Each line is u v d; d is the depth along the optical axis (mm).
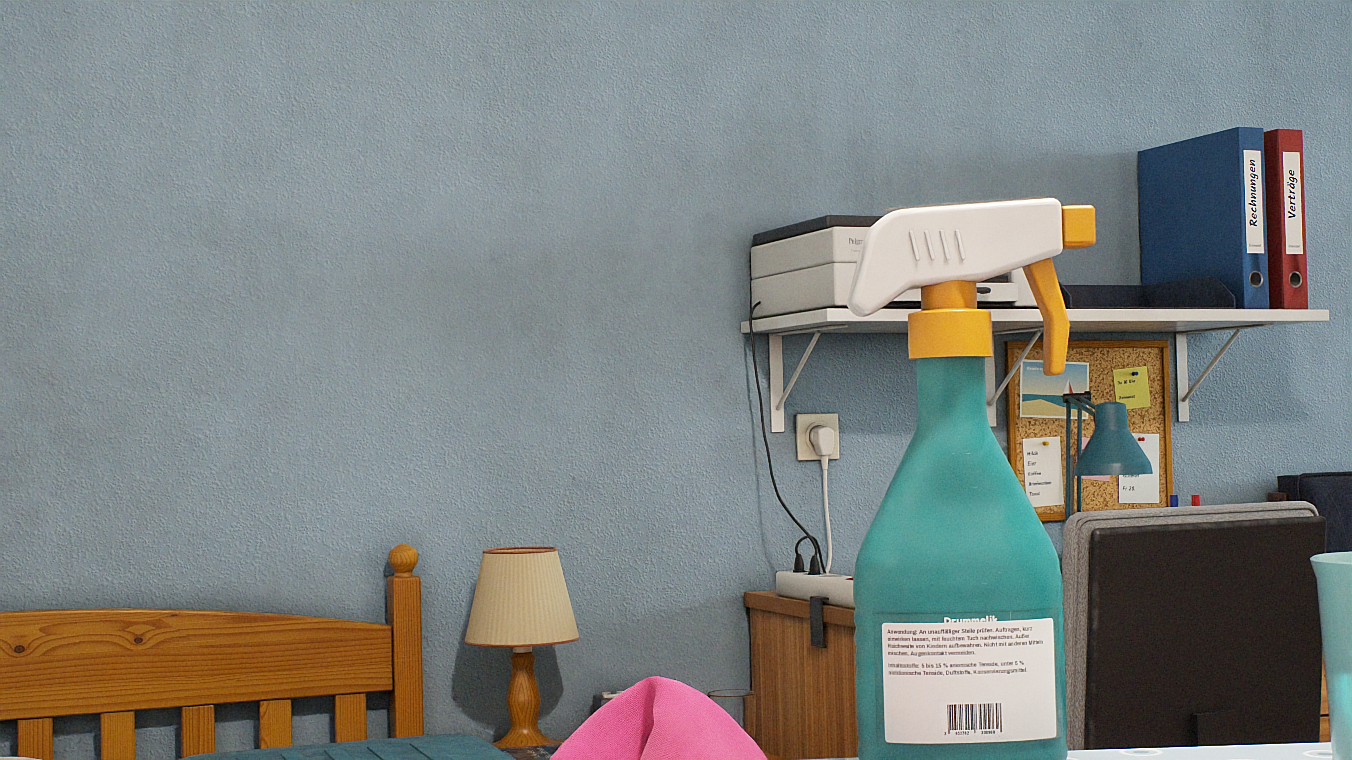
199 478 2789
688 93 3113
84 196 2739
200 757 2101
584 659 3011
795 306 2967
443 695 2920
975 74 3327
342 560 2867
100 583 2730
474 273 2962
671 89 3102
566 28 3034
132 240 2763
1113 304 3331
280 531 2832
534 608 2773
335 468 2867
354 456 2879
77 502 2721
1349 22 3657
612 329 3048
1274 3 3588
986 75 3336
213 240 2808
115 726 2685
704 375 3107
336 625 2807
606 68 3059
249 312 2825
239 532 2809
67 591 2712
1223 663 2472
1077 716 2408
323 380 2864
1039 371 3348
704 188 3119
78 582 2718
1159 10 3484
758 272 3098
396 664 2832
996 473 711
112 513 2740
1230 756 738
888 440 3236
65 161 2730
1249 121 3556
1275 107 3580
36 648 2643
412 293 2922
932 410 718
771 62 3174
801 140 3191
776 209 3168
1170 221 3341
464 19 2969
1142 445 3426
